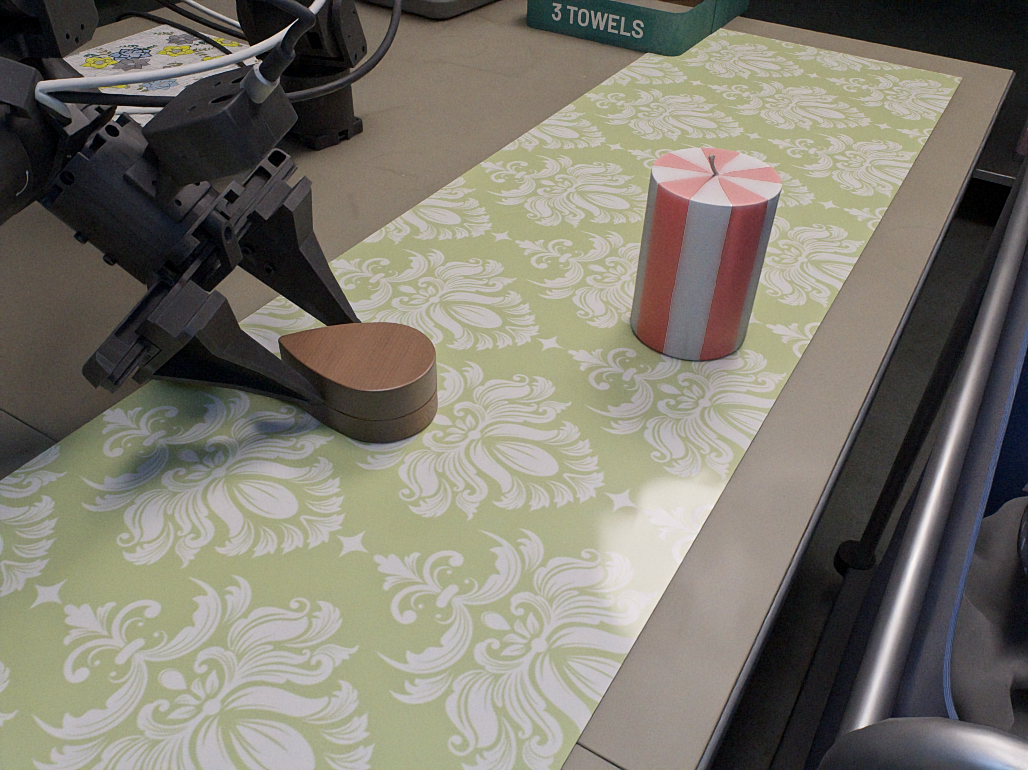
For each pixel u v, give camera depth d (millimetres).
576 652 349
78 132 363
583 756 317
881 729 324
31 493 406
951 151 742
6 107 340
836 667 1153
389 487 416
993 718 837
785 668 1312
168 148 343
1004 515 981
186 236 382
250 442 438
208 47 884
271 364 412
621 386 481
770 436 454
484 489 417
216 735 318
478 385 478
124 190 377
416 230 607
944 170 712
